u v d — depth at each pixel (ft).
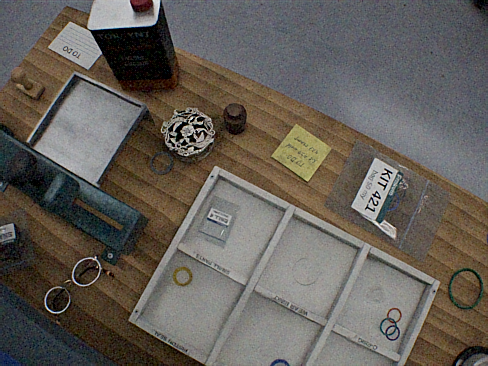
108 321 1.963
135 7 1.654
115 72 2.077
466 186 5.158
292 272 2.000
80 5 6.017
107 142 1.991
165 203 2.116
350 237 1.962
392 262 1.927
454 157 5.267
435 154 5.279
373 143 2.190
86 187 1.932
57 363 0.738
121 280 2.016
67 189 1.345
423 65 5.646
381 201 2.058
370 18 5.865
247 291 1.903
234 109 2.012
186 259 2.022
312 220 1.986
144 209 2.109
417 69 5.626
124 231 1.876
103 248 2.059
